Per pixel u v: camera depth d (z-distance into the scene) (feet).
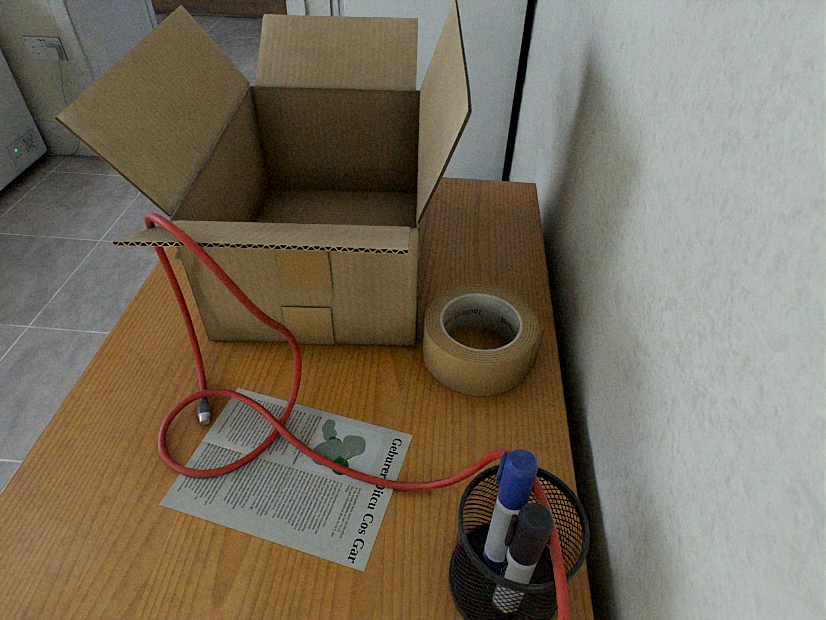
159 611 1.300
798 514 0.718
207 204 1.845
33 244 6.535
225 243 1.247
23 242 6.559
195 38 2.066
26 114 7.459
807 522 0.700
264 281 1.731
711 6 1.085
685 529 1.027
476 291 1.902
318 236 1.369
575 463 1.841
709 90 1.066
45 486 1.521
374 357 1.885
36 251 6.441
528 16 4.183
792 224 0.777
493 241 2.376
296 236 1.358
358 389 1.785
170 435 1.647
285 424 1.681
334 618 1.297
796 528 0.720
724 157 0.986
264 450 1.607
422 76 4.123
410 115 2.360
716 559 0.910
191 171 1.734
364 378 1.818
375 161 2.513
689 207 1.115
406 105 2.331
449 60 1.800
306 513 1.479
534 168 3.278
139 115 1.638
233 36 11.895
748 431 0.846
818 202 0.725
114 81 1.606
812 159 0.744
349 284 1.730
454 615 1.306
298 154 2.496
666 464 1.131
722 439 0.920
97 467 1.566
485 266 2.252
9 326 5.564
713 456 0.945
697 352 1.033
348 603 1.321
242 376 1.814
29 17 6.859
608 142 1.740
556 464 1.602
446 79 1.760
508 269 2.241
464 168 4.608
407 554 1.407
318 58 2.326
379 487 1.538
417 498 1.517
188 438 1.641
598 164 1.839
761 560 0.789
